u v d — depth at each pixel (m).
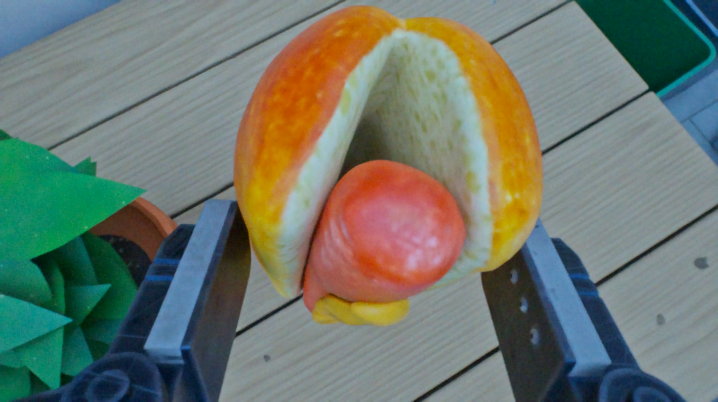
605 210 0.387
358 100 0.060
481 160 0.056
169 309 0.069
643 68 0.979
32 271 0.178
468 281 0.373
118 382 0.056
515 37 0.434
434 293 0.371
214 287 0.074
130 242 0.295
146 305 0.074
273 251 0.065
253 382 0.355
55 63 0.433
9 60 0.435
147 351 0.064
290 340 0.363
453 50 0.062
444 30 0.065
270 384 0.354
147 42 0.438
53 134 0.413
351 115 0.059
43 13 0.440
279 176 0.054
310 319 0.367
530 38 0.433
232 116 0.416
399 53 0.072
